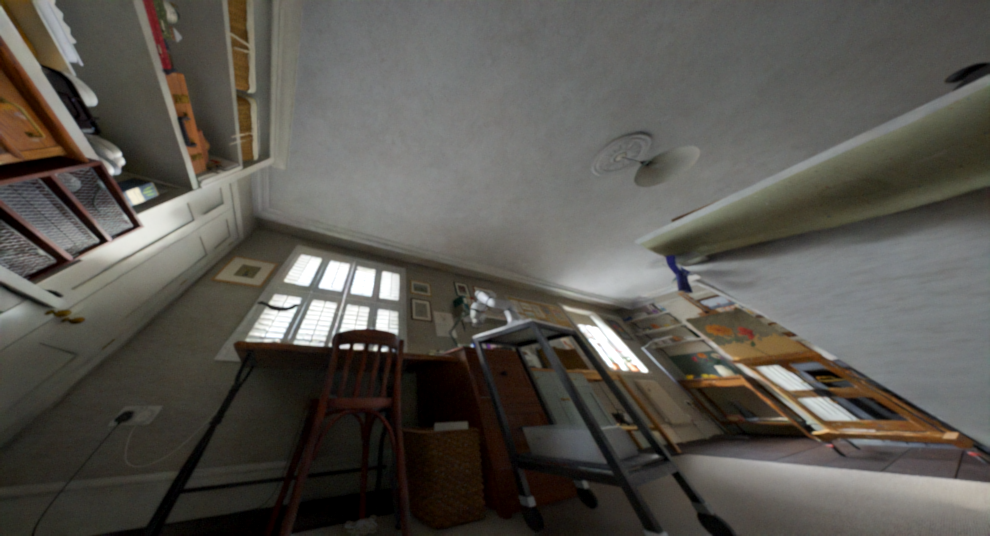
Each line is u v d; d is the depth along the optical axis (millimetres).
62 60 411
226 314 1530
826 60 1277
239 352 975
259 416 1193
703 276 623
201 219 1380
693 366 3384
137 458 941
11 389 790
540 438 858
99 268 909
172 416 1071
